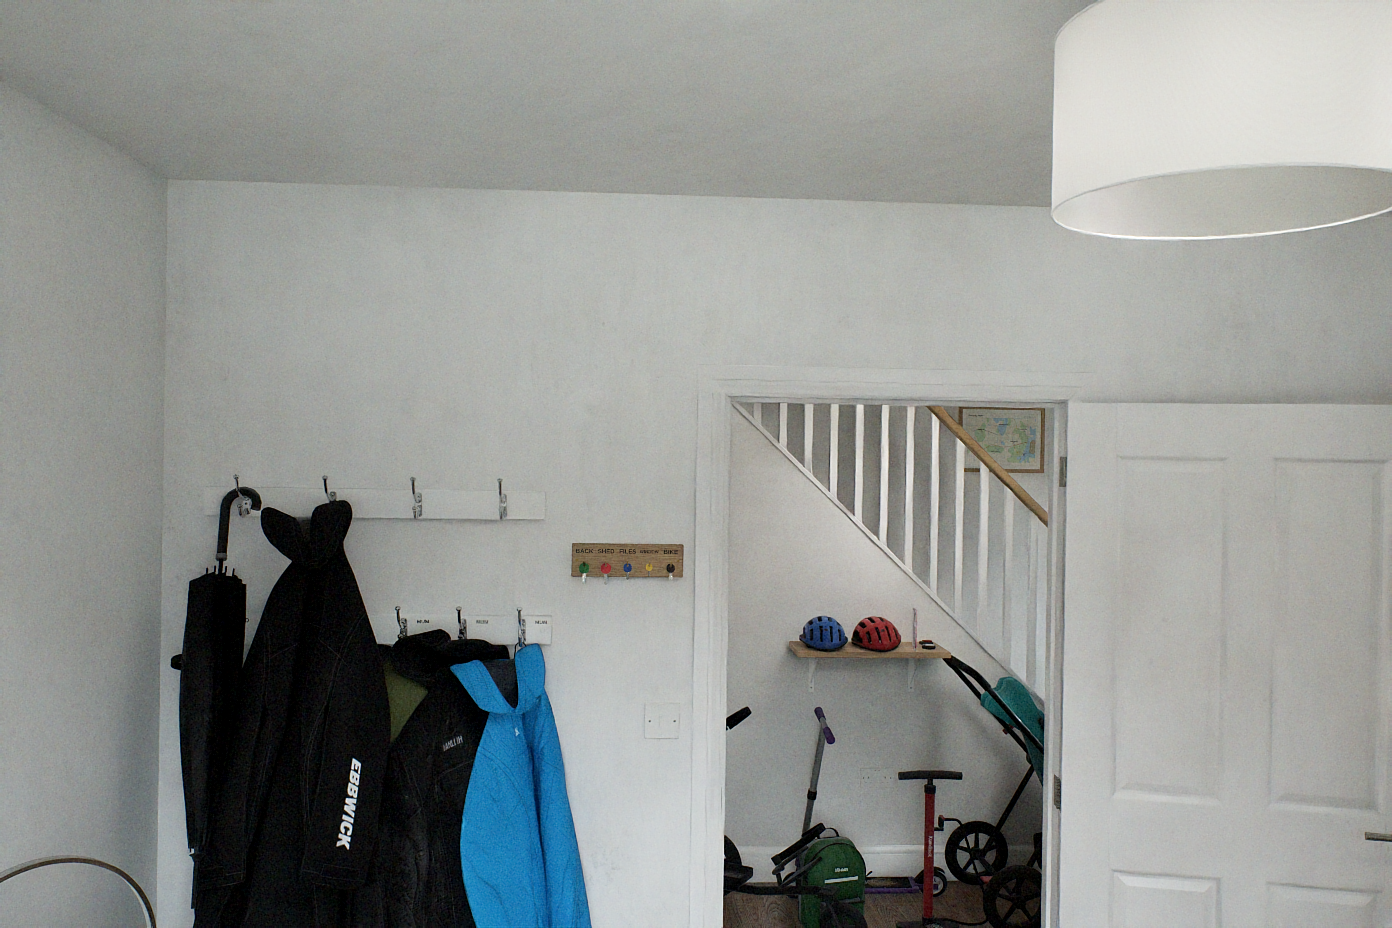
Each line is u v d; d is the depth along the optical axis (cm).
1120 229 162.3
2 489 197.0
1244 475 266.4
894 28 164.4
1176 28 125.9
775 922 443.4
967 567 588.2
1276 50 121.6
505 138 225.6
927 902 438.3
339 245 267.4
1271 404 265.3
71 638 222.4
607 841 272.1
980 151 229.5
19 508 202.6
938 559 587.2
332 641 244.4
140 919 256.3
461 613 269.6
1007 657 493.8
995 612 589.3
